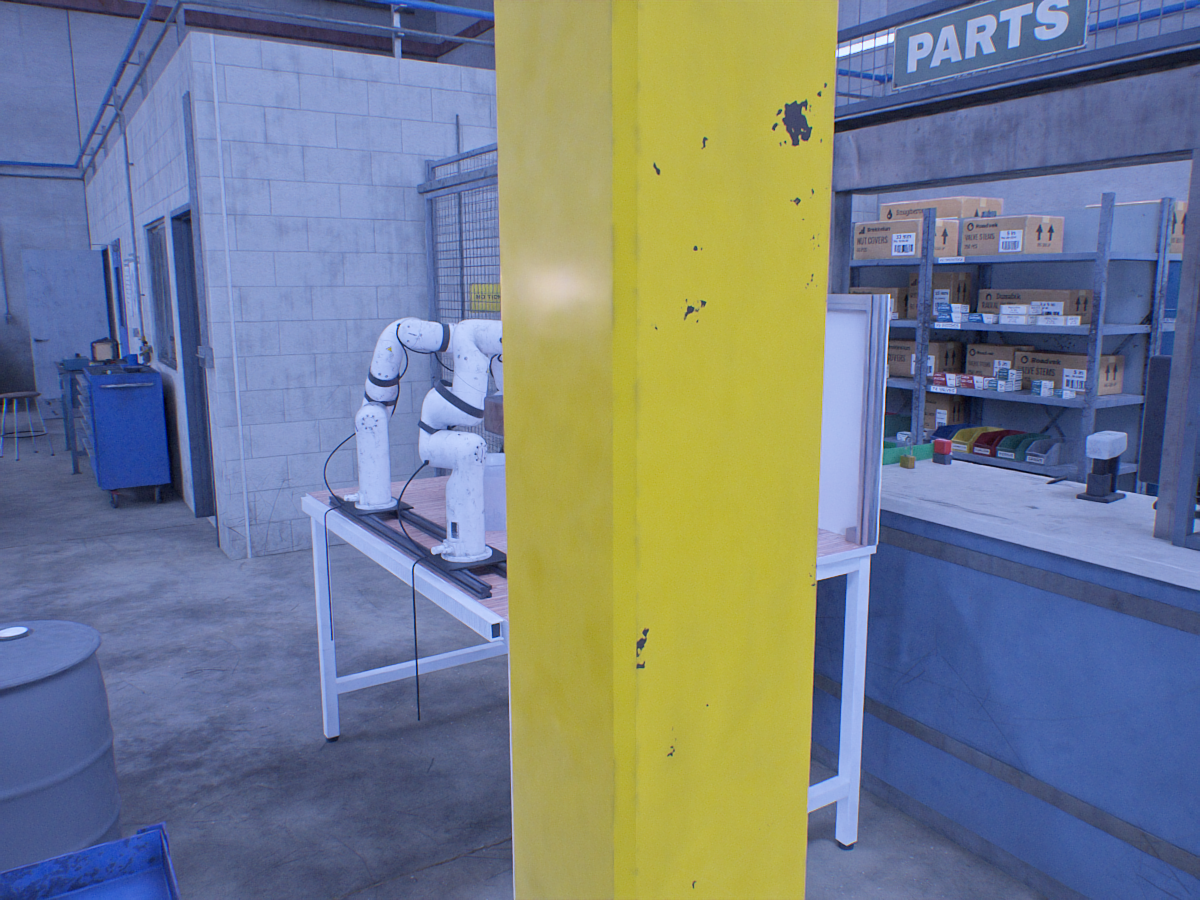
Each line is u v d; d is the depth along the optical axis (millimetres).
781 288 348
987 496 2701
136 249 8078
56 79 12939
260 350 5544
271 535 5739
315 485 5836
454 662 3608
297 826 2855
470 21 14466
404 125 5795
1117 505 2586
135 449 6964
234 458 5557
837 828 2737
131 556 5730
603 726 351
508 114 369
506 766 3208
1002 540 2466
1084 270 4499
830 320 2635
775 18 328
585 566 351
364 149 5689
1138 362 4322
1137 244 4275
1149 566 2072
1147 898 2222
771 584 368
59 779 2243
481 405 2292
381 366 2795
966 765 2635
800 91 339
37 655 2303
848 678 2641
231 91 5257
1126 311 4347
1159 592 2128
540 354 366
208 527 6417
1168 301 5610
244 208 5383
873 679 2906
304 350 5678
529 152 358
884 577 2828
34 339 11415
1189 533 2166
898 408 5548
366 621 4603
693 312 328
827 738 3108
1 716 2149
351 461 5934
